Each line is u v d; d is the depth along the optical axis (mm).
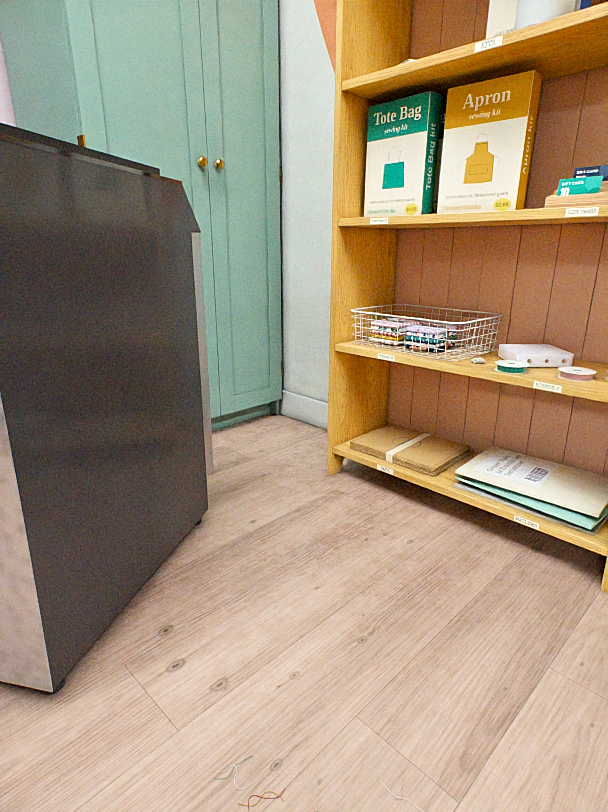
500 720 871
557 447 1507
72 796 754
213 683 937
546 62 1207
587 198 1108
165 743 828
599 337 1367
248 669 967
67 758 807
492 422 1634
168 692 919
